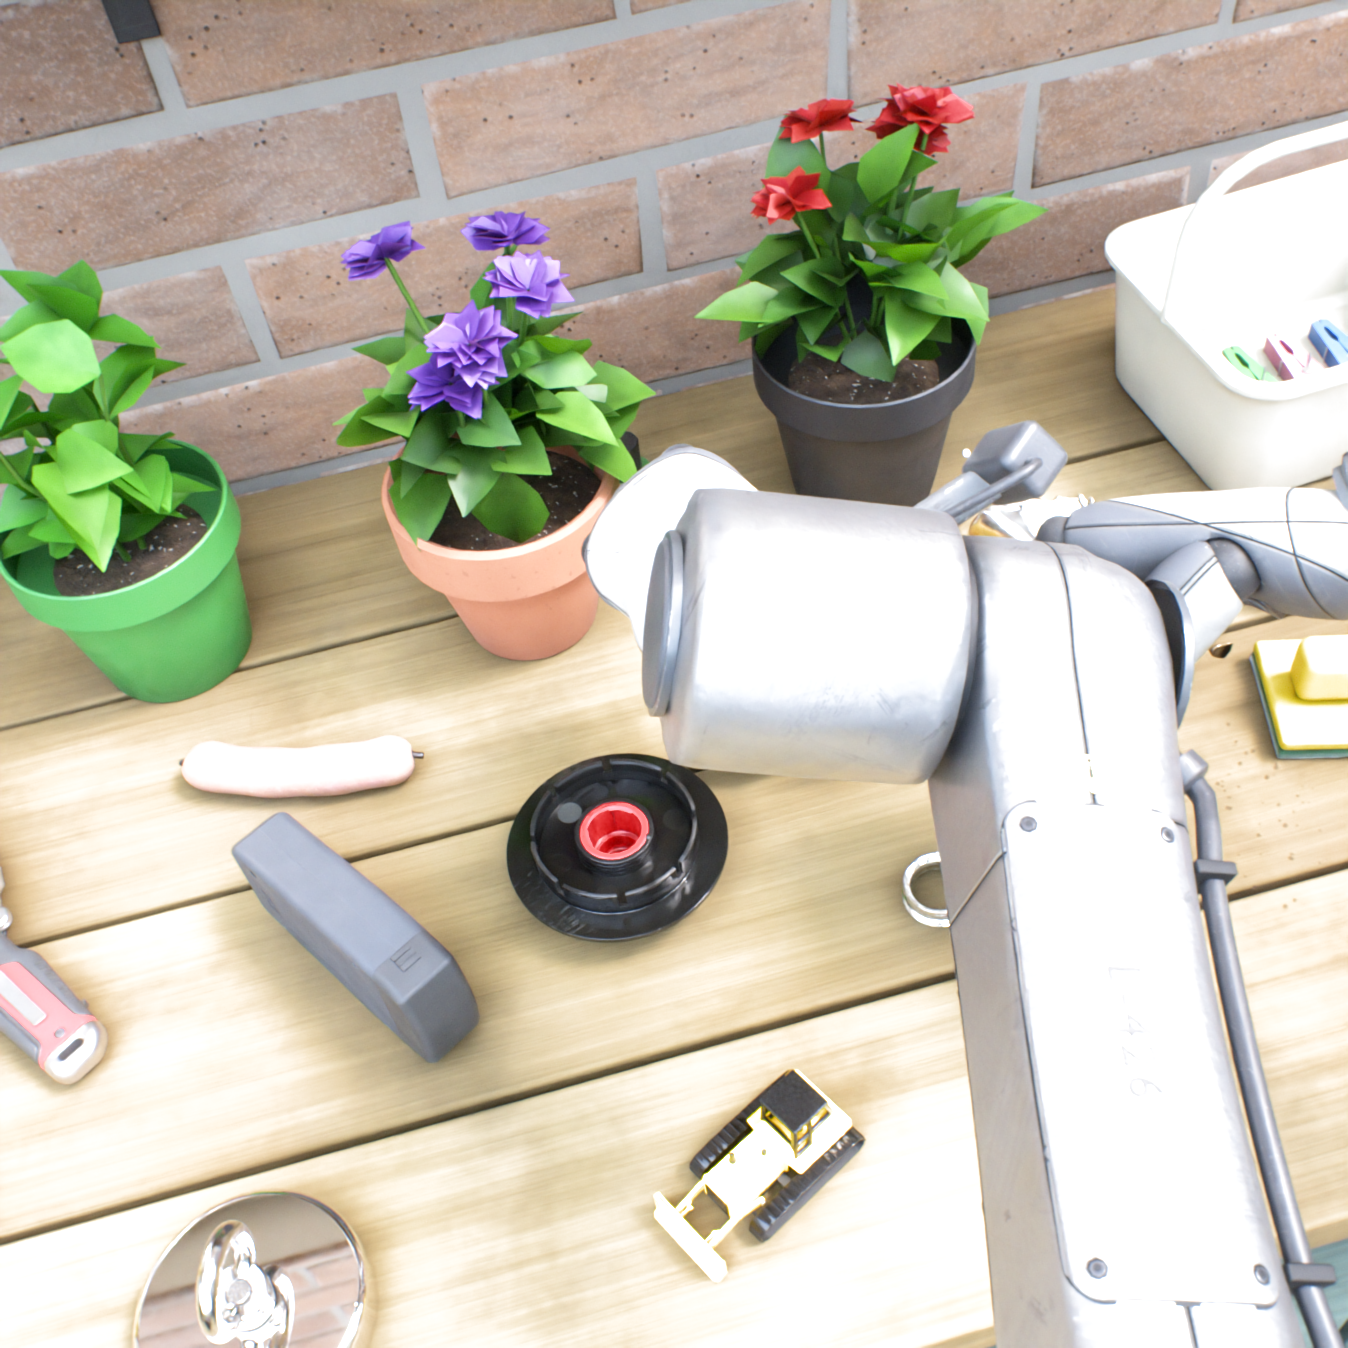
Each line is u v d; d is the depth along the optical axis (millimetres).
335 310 818
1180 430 814
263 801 737
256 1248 573
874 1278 562
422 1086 631
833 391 776
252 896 701
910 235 724
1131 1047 322
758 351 769
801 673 365
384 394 670
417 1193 601
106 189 738
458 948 672
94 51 688
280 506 877
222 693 786
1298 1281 307
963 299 703
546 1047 637
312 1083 636
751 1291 564
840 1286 562
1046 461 431
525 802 696
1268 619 756
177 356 817
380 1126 621
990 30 792
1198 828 374
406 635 800
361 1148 615
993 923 351
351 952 603
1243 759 697
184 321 802
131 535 725
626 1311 563
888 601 367
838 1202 582
